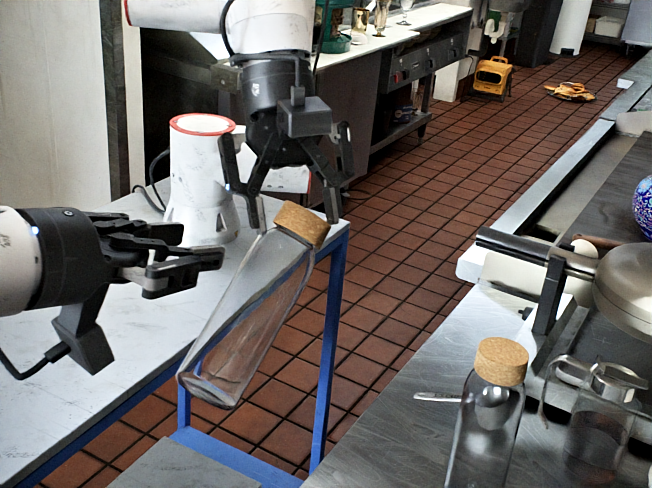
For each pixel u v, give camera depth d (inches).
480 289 55.36
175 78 107.21
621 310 40.44
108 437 89.80
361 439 39.87
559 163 80.00
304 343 110.16
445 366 46.38
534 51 277.26
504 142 201.50
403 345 112.05
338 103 132.52
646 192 63.33
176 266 23.12
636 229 66.90
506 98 240.89
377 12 128.55
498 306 53.41
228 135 29.26
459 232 148.96
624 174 79.35
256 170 29.49
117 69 94.13
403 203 159.41
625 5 323.24
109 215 26.19
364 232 145.19
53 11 95.41
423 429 41.03
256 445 90.62
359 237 143.04
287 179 53.50
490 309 52.95
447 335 49.48
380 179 170.48
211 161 52.59
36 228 21.27
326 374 67.12
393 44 128.18
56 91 100.39
